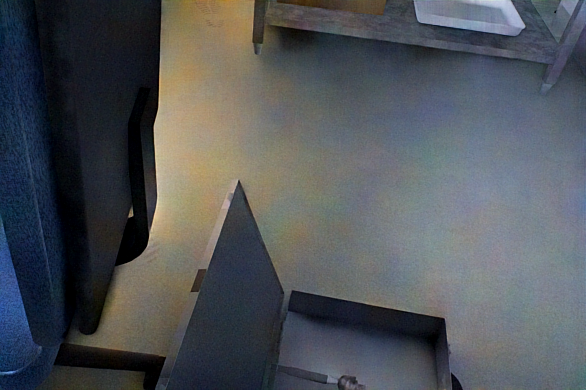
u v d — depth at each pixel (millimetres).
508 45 1863
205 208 1316
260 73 1853
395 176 1492
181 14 2143
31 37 306
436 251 1287
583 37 2169
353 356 1045
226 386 768
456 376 1036
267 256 1006
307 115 1683
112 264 547
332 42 2095
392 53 2075
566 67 2142
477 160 1590
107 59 407
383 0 1908
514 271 1263
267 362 959
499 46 1849
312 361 1027
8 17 284
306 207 1357
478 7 2102
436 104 1814
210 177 1407
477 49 1845
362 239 1291
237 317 832
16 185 349
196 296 698
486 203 1443
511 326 1140
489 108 1830
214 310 753
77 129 346
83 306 467
